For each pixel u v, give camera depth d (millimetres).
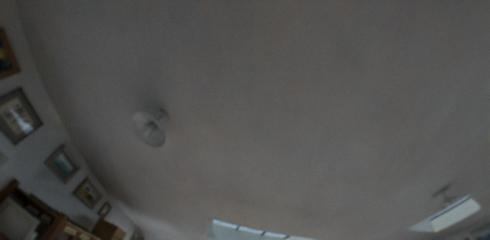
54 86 806
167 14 531
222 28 574
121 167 1482
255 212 1698
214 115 895
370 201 1358
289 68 667
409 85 587
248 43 612
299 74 679
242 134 969
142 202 2118
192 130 991
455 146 748
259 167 1161
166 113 909
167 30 582
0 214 466
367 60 568
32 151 817
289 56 629
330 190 1270
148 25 562
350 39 526
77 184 1494
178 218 2287
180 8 515
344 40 535
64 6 429
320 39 555
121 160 1380
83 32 550
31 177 827
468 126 615
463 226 2132
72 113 1002
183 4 503
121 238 1883
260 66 678
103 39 592
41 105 824
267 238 3202
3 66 410
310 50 595
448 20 329
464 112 568
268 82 728
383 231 2001
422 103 626
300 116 833
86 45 606
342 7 447
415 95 610
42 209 929
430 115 657
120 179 1706
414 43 452
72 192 1413
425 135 754
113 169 1556
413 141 806
